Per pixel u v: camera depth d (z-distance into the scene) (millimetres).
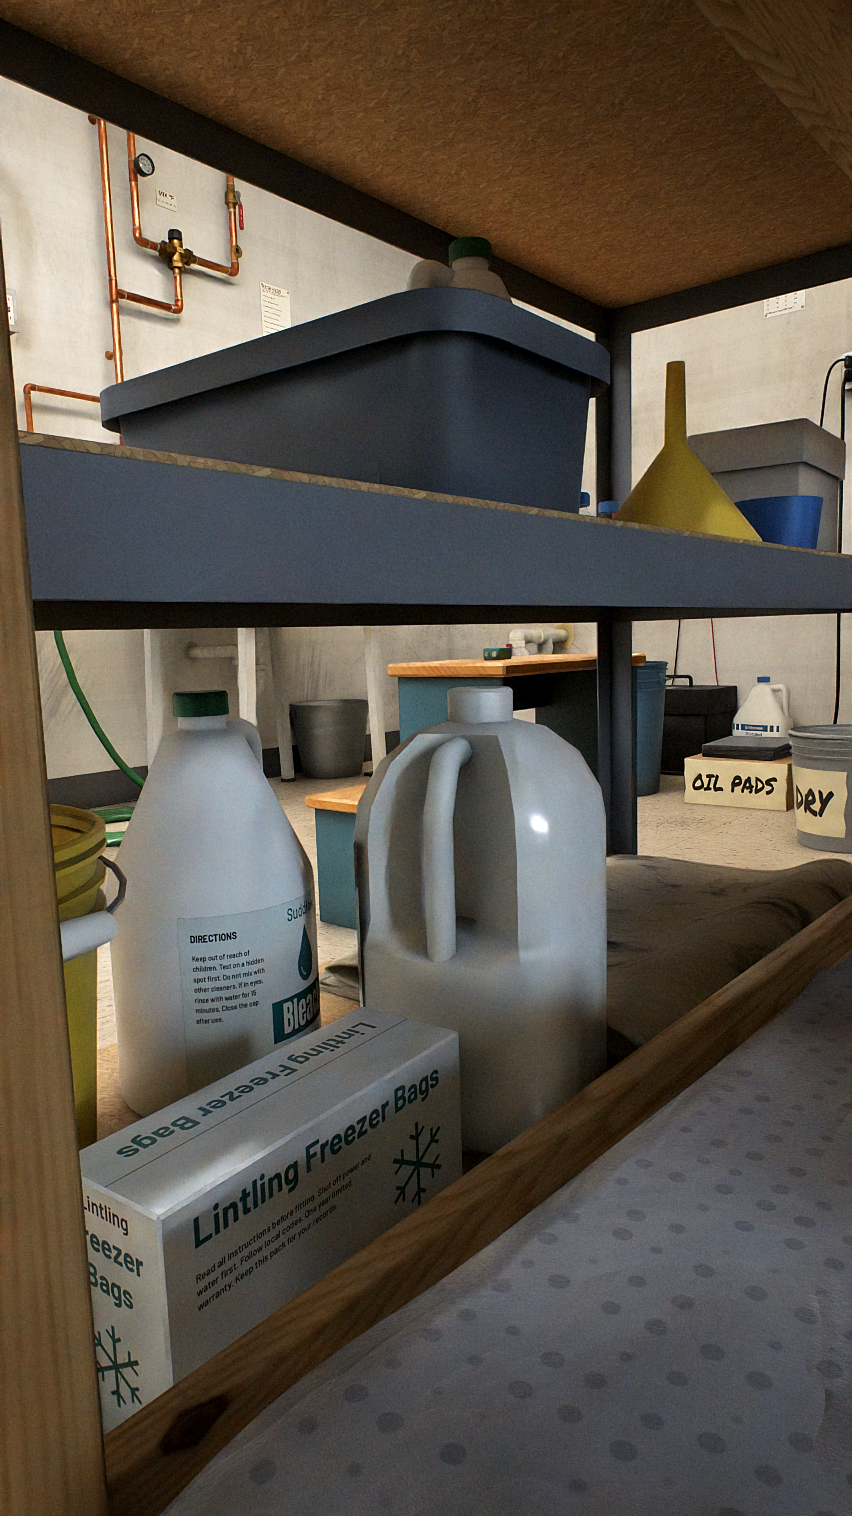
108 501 305
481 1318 220
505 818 593
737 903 1050
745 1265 237
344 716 3141
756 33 514
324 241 3297
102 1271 389
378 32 717
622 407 1361
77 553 298
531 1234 252
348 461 570
